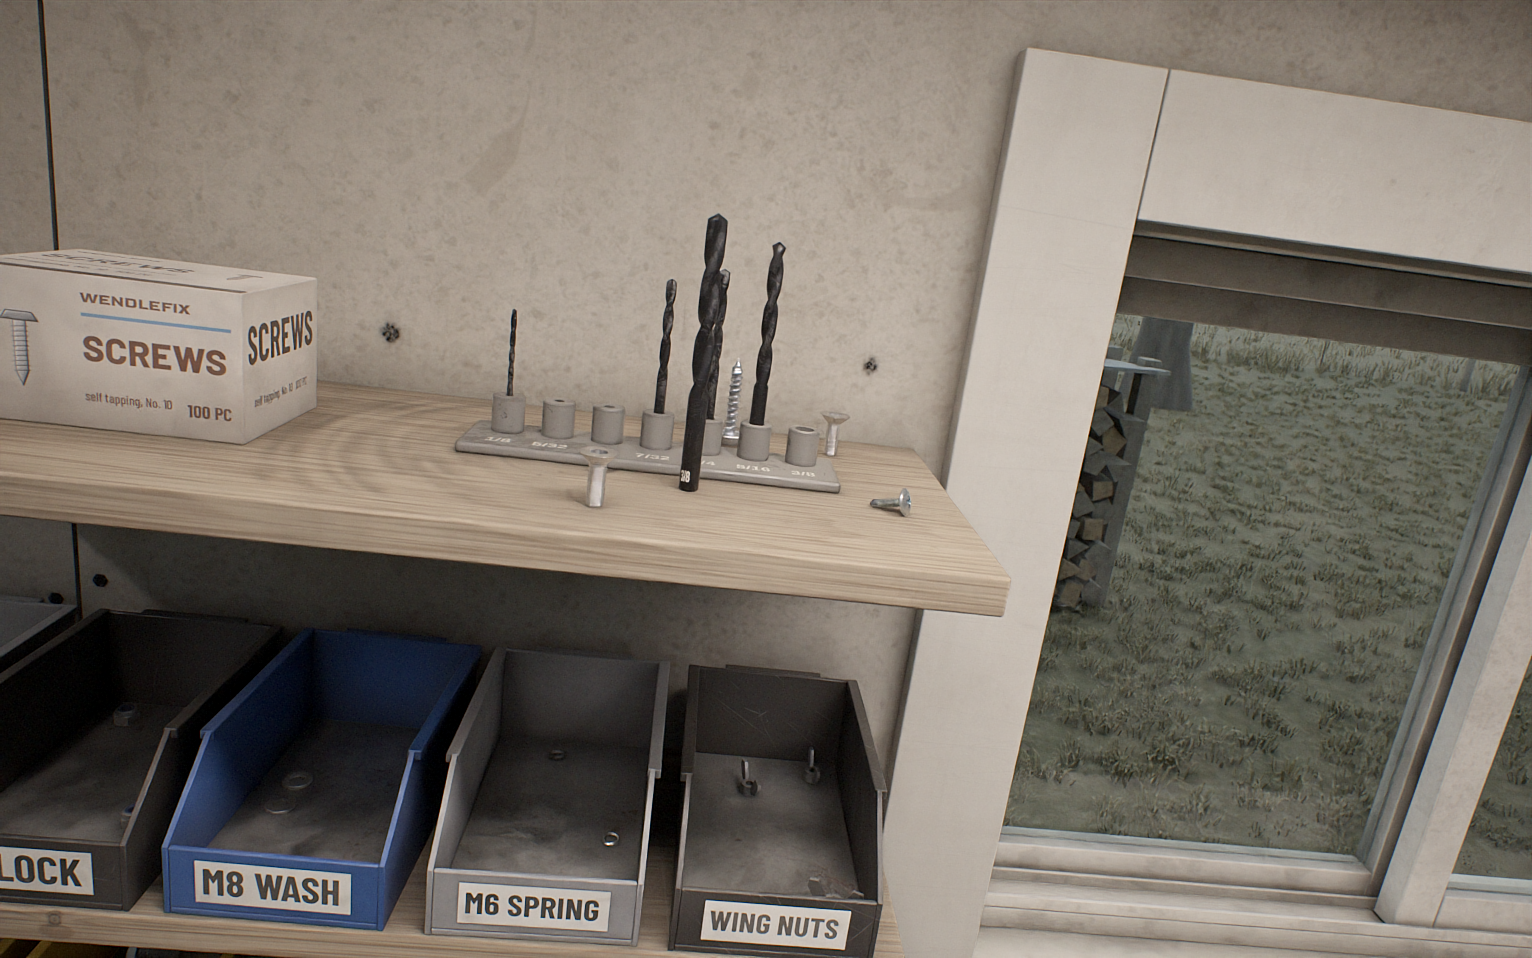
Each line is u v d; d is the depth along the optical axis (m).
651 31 0.545
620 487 0.457
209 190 0.557
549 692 0.624
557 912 0.478
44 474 0.378
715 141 0.562
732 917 0.484
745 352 0.596
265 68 0.541
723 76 0.553
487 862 0.513
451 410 0.557
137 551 0.613
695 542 0.398
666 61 0.549
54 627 0.575
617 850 0.535
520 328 0.586
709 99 0.556
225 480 0.397
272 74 0.542
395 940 0.476
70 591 0.618
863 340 0.598
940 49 0.554
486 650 0.642
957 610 0.409
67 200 0.555
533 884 0.474
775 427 0.610
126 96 0.541
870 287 0.589
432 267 0.574
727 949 0.489
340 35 0.538
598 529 0.398
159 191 0.556
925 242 0.583
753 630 0.647
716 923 0.484
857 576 0.403
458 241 0.571
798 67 0.554
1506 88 0.575
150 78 0.540
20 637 0.552
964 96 0.562
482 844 0.526
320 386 0.572
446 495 0.415
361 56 0.541
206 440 0.444
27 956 0.560
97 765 0.548
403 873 0.501
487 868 0.508
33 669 0.533
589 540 0.393
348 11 0.535
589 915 0.480
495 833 0.536
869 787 0.535
